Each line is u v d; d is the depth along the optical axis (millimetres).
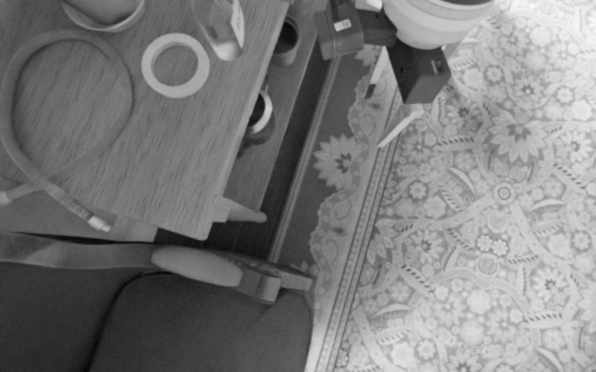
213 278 585
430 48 323
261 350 779
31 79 520
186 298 803
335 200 1263
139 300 805
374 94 1321
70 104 516
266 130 983
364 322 1208
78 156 506
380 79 1329
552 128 1317
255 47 534
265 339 784
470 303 1224
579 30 1374
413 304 1219
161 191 502
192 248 606
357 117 1307
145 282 822
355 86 1324
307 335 811
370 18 317
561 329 1218
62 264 545
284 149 1290
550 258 1251
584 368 1202
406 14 280
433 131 1306
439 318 1215
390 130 422
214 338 779
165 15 538
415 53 320
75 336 748
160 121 516
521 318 1221
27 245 505
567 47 1363
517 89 1335
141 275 905
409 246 1246
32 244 511
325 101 1313
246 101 522
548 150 1305
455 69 1341
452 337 1207
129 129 513
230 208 707
